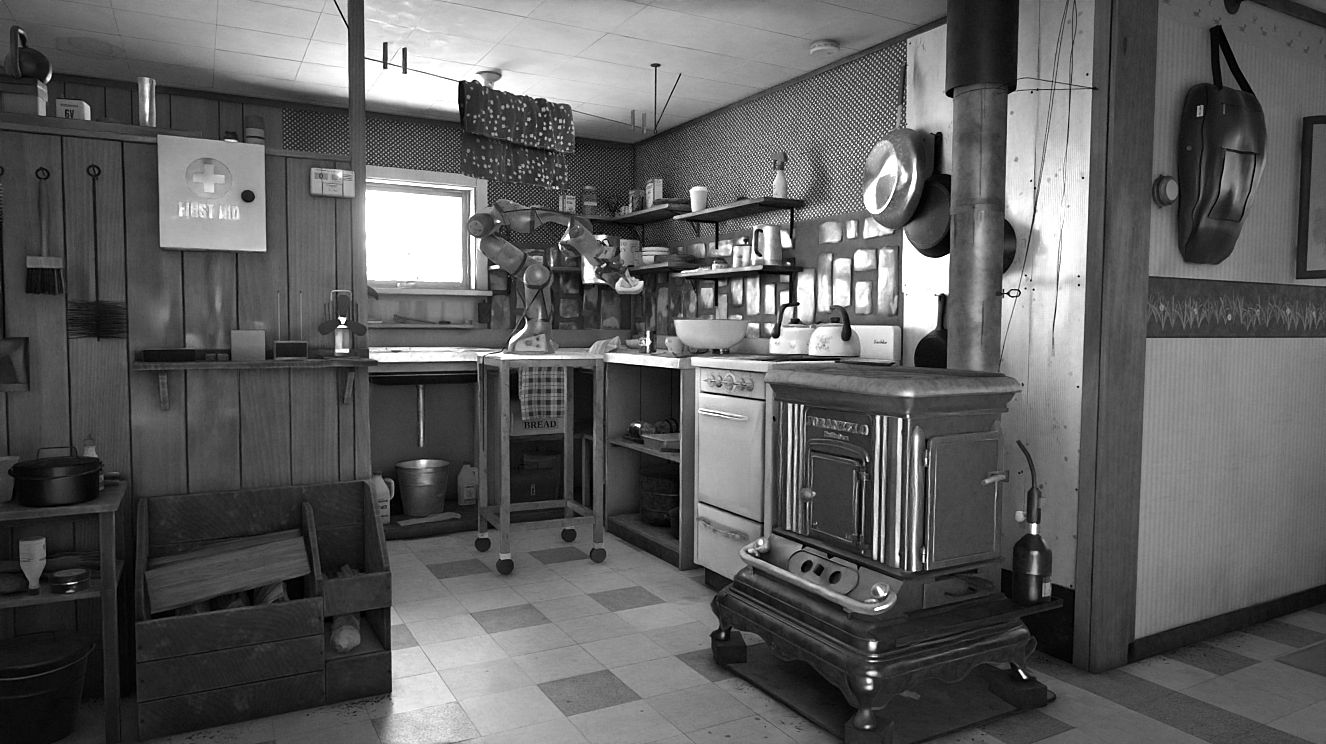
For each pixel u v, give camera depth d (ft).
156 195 7.691
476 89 9.436
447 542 13.172
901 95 10.256
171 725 6.941
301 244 8.303
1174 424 8.793
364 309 8.619
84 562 7.054
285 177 8.209
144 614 6.957
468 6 9.603
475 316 15.494
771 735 7.038
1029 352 8.907
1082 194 8.343
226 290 8.006
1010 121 9.057
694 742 6.913
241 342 7.827
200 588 7.171
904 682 6.803
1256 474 9.635
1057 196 8.588
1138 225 8.277
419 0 9.433
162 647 6.881
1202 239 8.621
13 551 7.315
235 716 7.171
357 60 8.464
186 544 7.877
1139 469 8.490
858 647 6.847
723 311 14.080
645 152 16.475
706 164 14.520
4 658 6.636
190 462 7.933
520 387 13.851
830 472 7.830
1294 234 9.774
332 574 8.394
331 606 7.504
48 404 7.381
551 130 10.229
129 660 7.772
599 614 9.952
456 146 15.168
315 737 6.944
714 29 10.299
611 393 13.805
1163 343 8.624
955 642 7.115
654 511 13.117
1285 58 9.487
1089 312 8.262
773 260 12.133
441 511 14.220
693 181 14.910
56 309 7.374
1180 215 8.542
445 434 15.337
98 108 12.562
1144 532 8.632
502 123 9.760
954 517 7.174
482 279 15.473
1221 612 9.424
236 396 8.093
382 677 7.752
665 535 12.589
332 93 13.287
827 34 10.439
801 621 7.480
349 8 8.409
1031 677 7.558
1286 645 9.113
